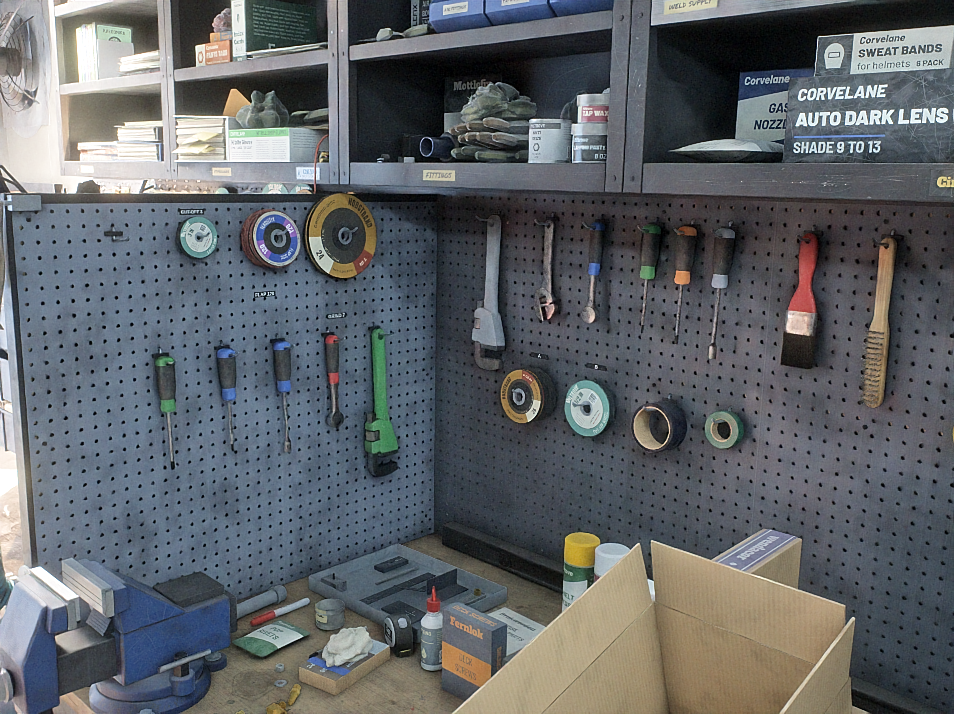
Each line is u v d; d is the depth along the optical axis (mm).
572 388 1911
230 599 1640
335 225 1937
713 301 1684
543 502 2042
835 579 1585
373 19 1902
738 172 1285
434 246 2179
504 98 1718
